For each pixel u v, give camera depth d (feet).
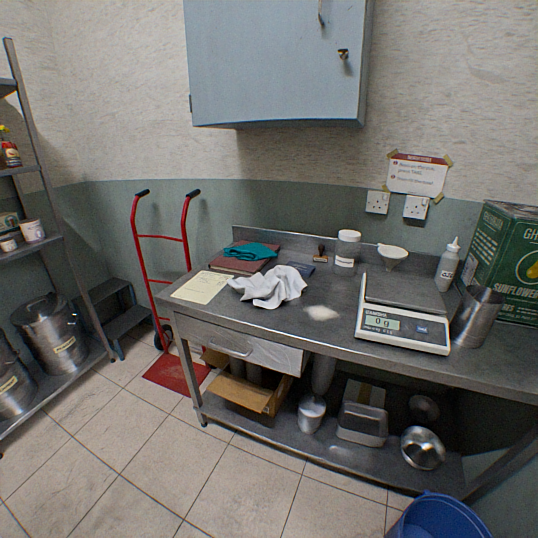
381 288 2.429
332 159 3.234
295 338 2.283
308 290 2.966
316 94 2.110
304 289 2.888
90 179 5.411
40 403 4.099
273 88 2.230
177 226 4.906
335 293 2.895
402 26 2.237
